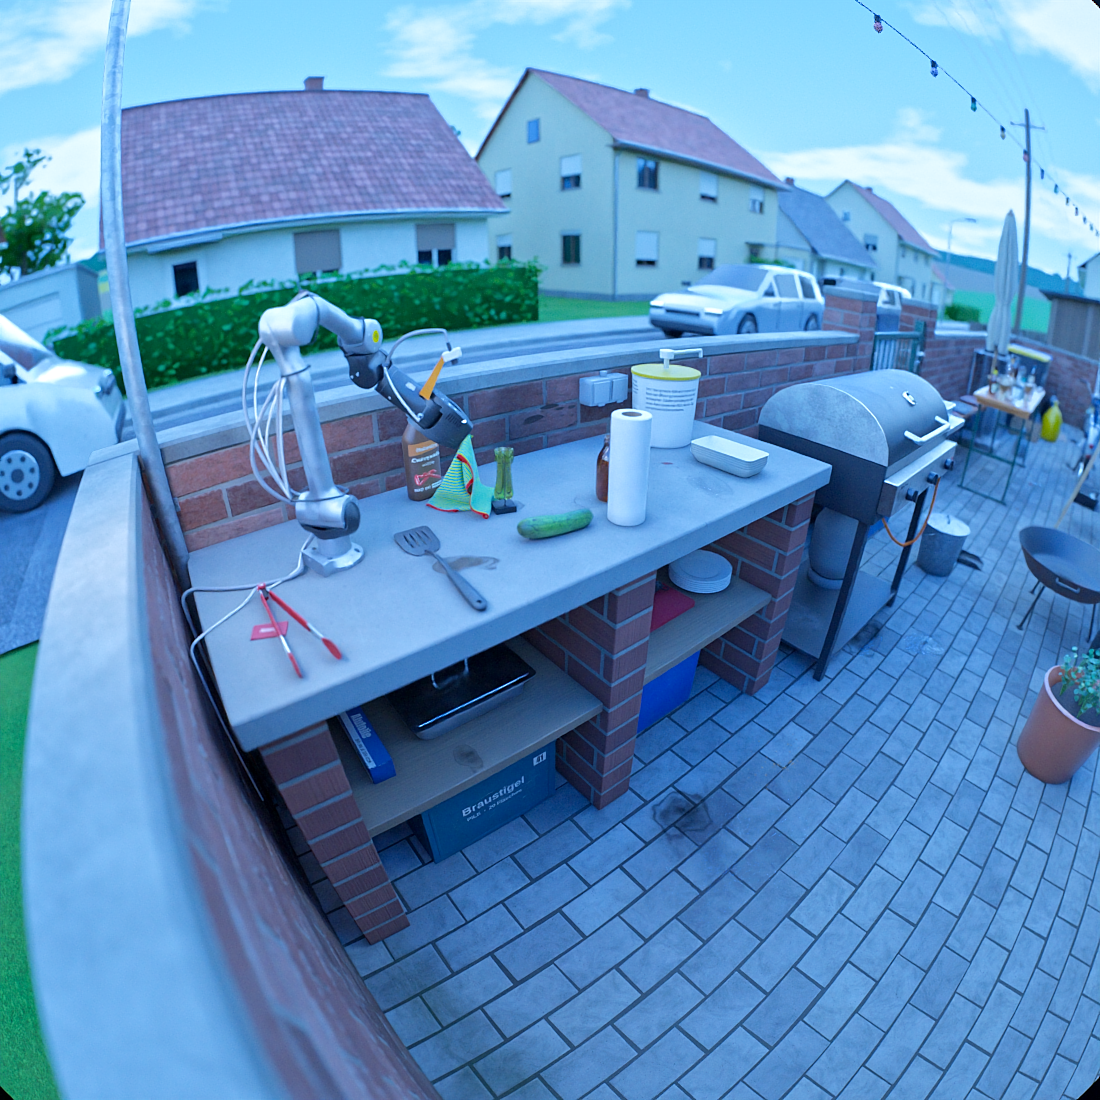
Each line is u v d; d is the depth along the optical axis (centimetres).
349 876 95.9
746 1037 87.5
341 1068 31.1
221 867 37.6
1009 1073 56.8
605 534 113.9
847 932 106.9
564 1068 84.8
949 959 92.1
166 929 20.9
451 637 85.4
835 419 157.9
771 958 104.6
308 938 64.3
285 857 96.6
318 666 77.9
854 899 115.0
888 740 163.2
